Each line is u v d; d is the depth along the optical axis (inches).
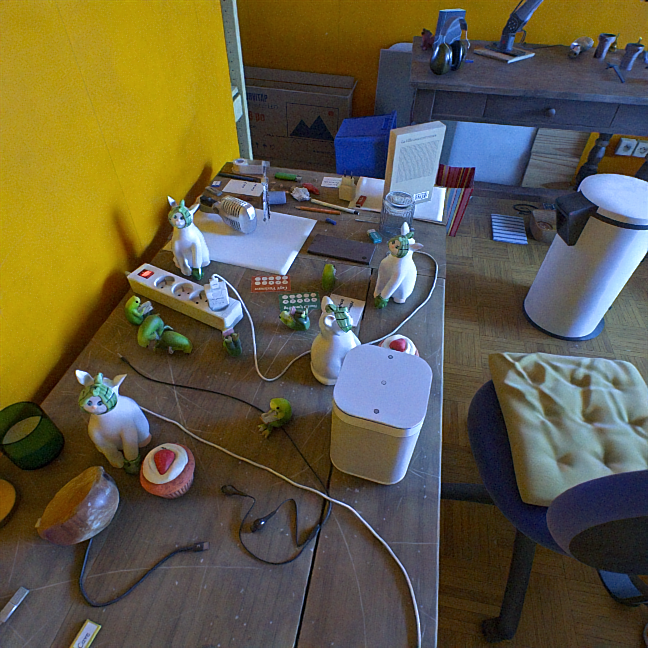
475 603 46.43
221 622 20.84
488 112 73.97
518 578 43.53
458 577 48.10
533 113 73.01
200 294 34.41
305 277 38.35
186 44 43.69
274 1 95.69
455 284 81.94
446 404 63.59
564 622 45.41
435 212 45.84
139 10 35.58
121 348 32.40
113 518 24.04
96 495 21.53
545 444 37.32
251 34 101.37
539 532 34.82
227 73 54.50
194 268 37.15
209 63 49.25
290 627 20.76
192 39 44.73
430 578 22.32
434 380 30.94
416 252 41.15
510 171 106.00
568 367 43.12
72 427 27.83
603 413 39.42
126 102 35.59
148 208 41.05
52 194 29.22
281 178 49.93
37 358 29.96
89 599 21.38
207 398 29.52
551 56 81.37
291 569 22.46
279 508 24.57
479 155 105.37
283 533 23.66
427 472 26.22
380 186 49.28
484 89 69.98
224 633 20.55
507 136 101.47
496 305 78.21
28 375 29.37
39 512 24.18
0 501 24.08
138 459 25.40
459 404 63.63
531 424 38.65
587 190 60.16
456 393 64.95
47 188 28.73
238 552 22.97
